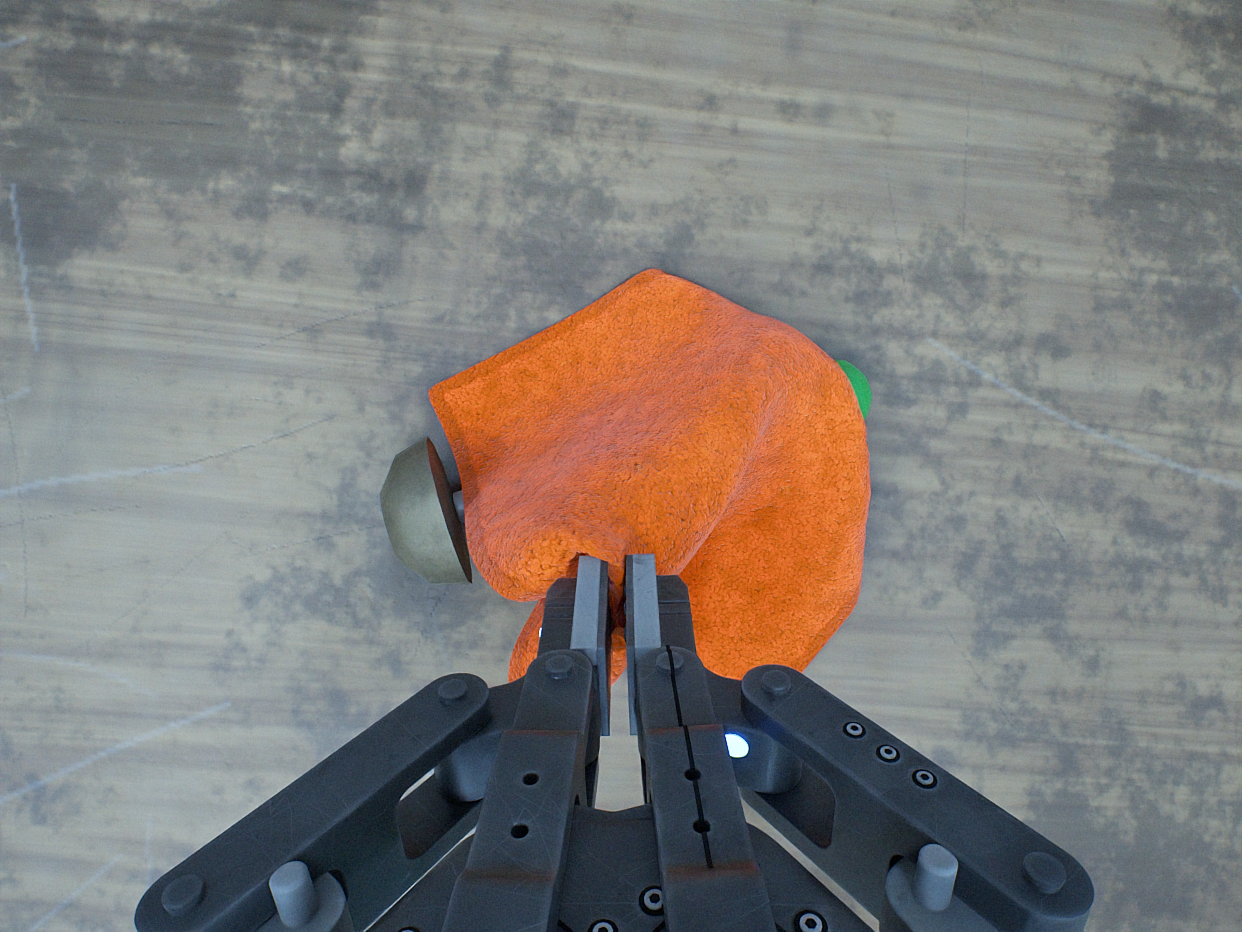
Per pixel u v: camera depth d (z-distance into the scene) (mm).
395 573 266
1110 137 289
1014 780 279
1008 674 280
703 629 270
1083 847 280
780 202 279
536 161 273
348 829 115
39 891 254
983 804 112
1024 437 283
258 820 114
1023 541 282
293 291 266
